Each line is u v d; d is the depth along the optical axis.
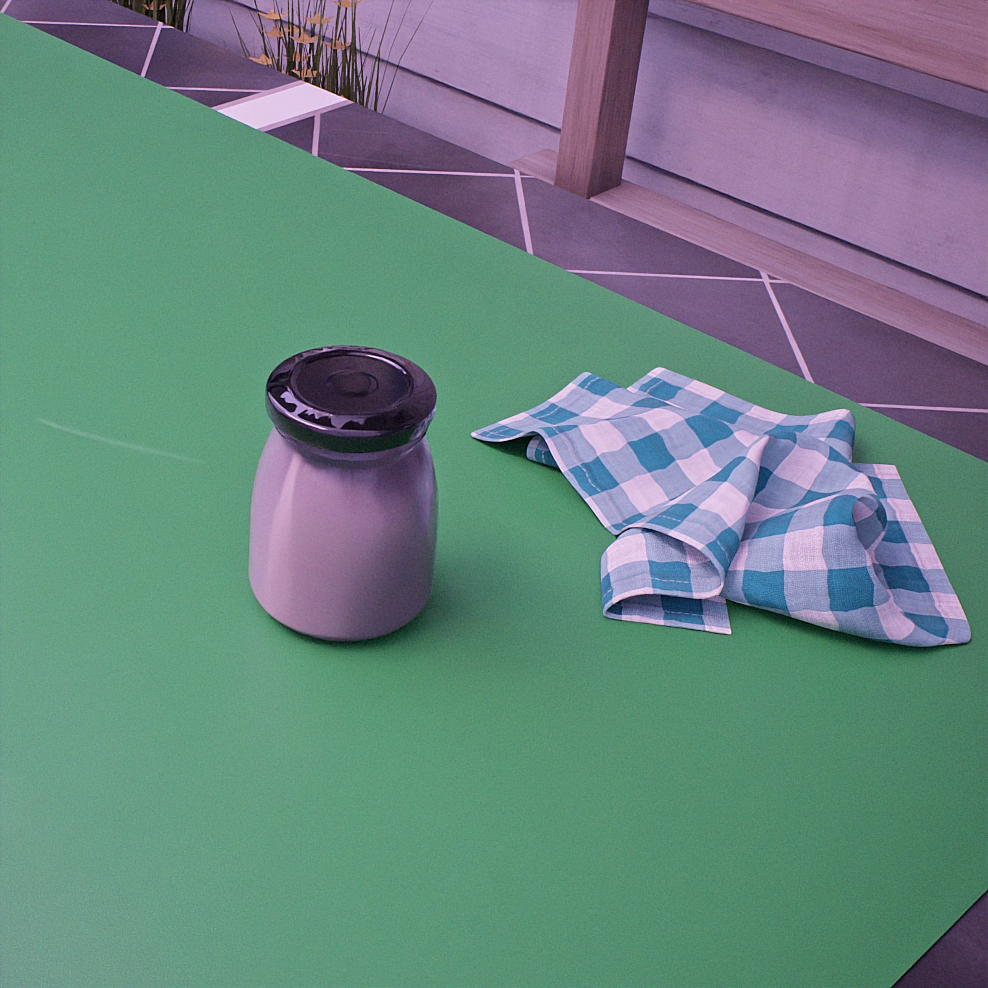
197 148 0.968
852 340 0.778
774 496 0.631
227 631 0.588
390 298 0.808
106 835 0.504
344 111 1.024
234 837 0.503
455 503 0.657
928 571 0.620
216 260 0.842
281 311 0.795
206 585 0.610
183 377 0.741
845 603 0.574
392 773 0.527
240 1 2.043
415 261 0.843
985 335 1.324
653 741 0.541
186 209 0.895
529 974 0.460
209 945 0.468
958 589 0.612
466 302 0.805
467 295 0.811
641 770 0.530
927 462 0.686
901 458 0.689
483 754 0.535
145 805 0.514
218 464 0.680
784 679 0.568
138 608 0.598
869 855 0.499
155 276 0.826
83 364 0.750
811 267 1.427
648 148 1.616
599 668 0.572
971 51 1.177
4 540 0.633
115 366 0.749
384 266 0.838
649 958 0.465
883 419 0.715
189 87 1.058
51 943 0.468
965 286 1.396
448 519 0.648
